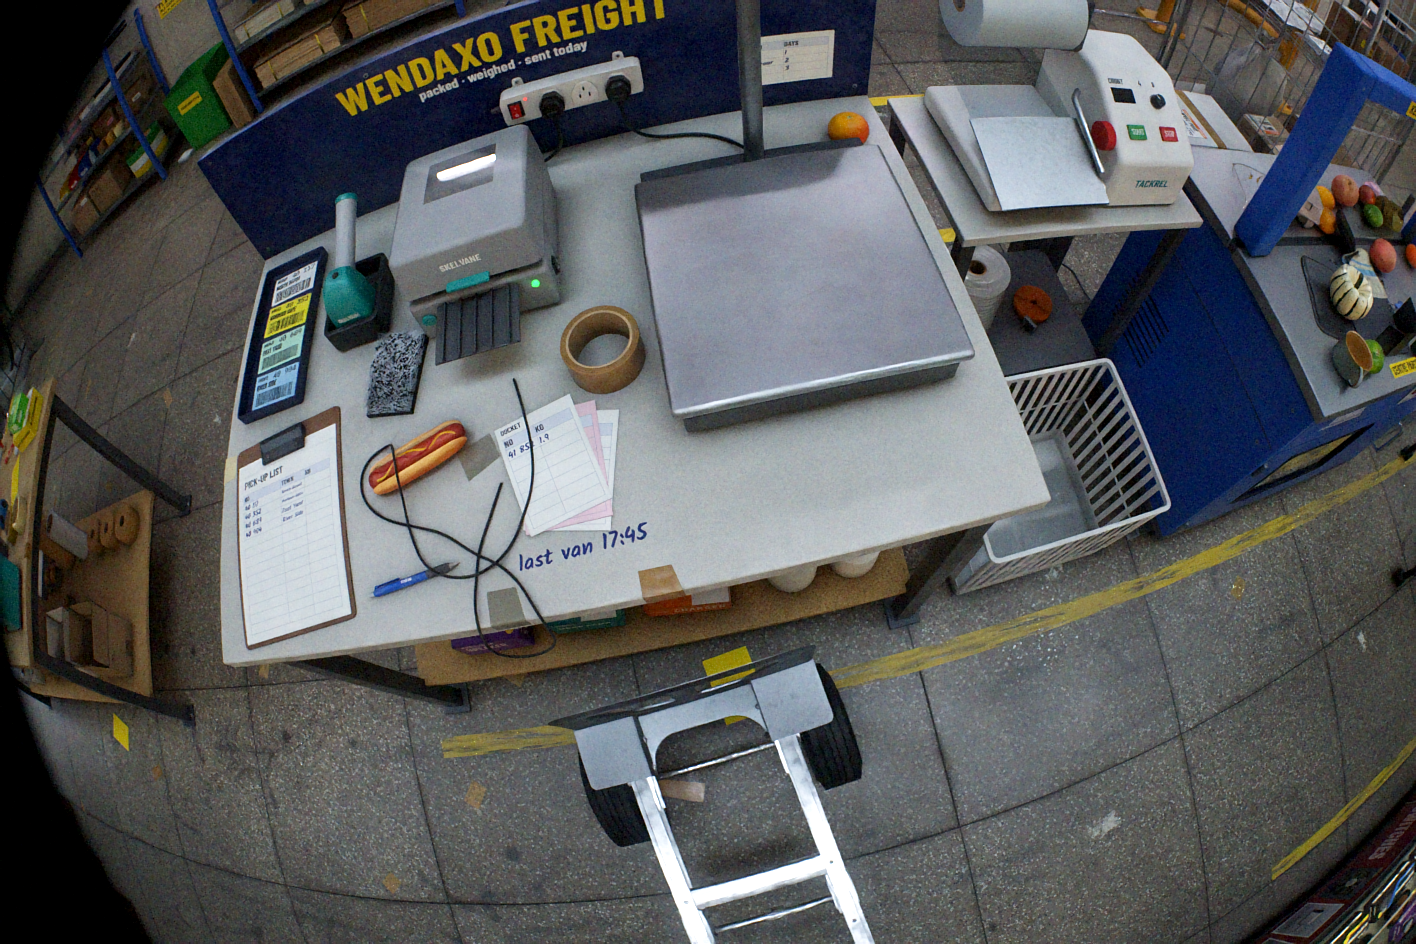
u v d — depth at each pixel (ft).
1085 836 4.281
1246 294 3.280
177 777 4.102
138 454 5.554
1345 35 3.993
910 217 2.759
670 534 2.516
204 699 4.507
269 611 2.343
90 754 3.863
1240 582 5.013
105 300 6.780
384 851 4.165
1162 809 4.309
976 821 4.388
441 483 2.593
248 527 2.491
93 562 4.308
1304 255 3.214
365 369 2.813
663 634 4.313
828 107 3.422
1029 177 2.936
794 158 2.898
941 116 3.228
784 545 2.500
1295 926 3.187
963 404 2.714
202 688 4.550
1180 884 4.014
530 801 4.439
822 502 2.561
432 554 2.478
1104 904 4.027
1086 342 4.706
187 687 4.529
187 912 3.356
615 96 2.902
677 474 2.605
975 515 2.537
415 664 4.815
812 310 2.571
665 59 2.972
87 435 3.484
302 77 8.496
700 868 4.280
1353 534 5.135
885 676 4.831
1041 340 4.705
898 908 4.139
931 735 4.657
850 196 2.803
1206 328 3.770
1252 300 3.239
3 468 2.455
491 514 2.531
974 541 3.228
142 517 4.549
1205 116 5.643
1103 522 5.259
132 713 4.283
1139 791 4.389
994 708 4.719
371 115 2.644
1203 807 4.273
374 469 2.525
